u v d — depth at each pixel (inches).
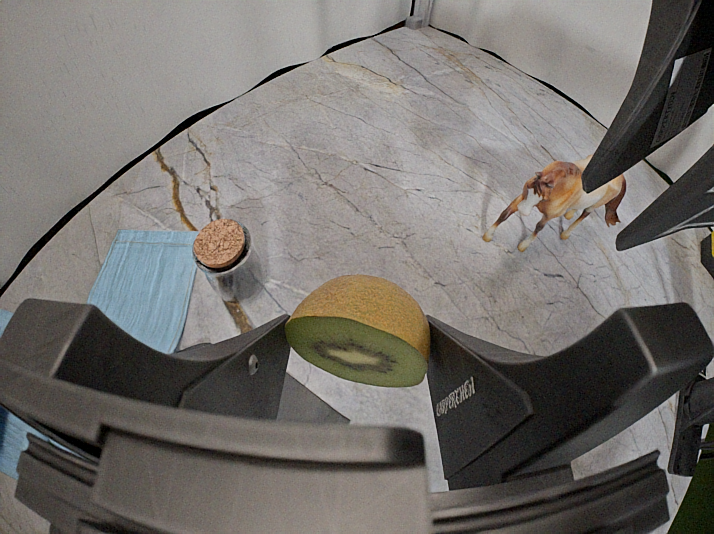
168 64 14.12
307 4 16.80
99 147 13.79
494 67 22.14
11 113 8.14
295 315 4.74
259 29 16.50
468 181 15.88
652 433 9.95
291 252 13.65
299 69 20.31
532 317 12.66
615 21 13.77
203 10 12.65
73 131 11.82
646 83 2.18
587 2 14.34
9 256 11.88
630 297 13.21
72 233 13.78
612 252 14.40
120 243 13.42
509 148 17.35
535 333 12.34
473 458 3.04
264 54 18.31
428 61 21.59
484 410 2.88
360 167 15.95
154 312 12.04
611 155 3.07
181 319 11.97
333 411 10.80
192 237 13.71
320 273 13.26
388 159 16.29
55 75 9.08
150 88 14.13
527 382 2.19
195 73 15.71
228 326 12.10
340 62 20.87
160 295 12.39
